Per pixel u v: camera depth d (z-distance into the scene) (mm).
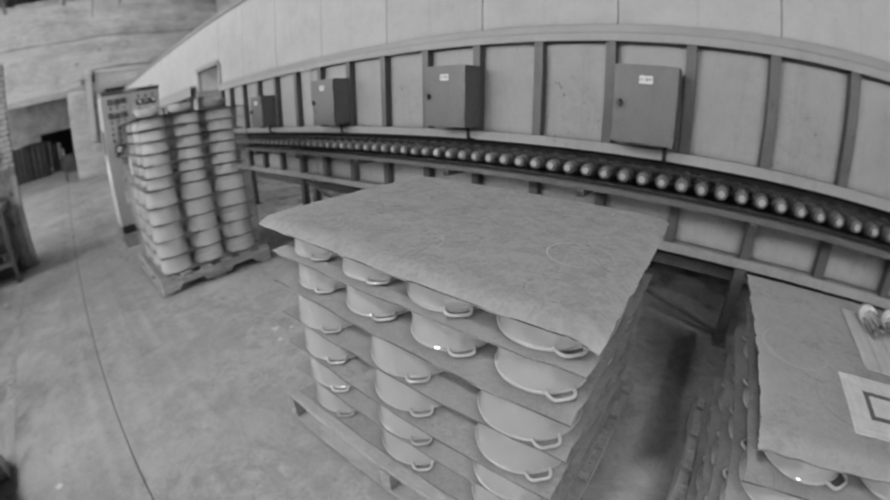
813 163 1455
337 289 1285
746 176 1720
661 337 2114
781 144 1546
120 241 3787
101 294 2553
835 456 433
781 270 1666
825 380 612
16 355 1651
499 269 867
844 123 1268
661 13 1692
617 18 1849
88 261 3210
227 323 2280
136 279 2842
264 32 3921
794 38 1295
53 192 7969
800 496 474
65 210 5601
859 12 998
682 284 2755
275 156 4528
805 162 1484
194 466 1255
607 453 1376
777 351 740
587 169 1913
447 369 900
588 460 1206
